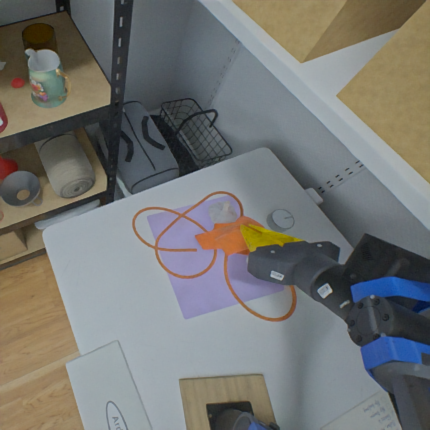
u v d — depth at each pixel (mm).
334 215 770
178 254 643
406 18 333
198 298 599
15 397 1208
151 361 549
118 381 530
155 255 645
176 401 519
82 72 719
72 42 774
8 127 639
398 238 642
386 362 258
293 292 596
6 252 1222
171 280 617
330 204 771
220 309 590
